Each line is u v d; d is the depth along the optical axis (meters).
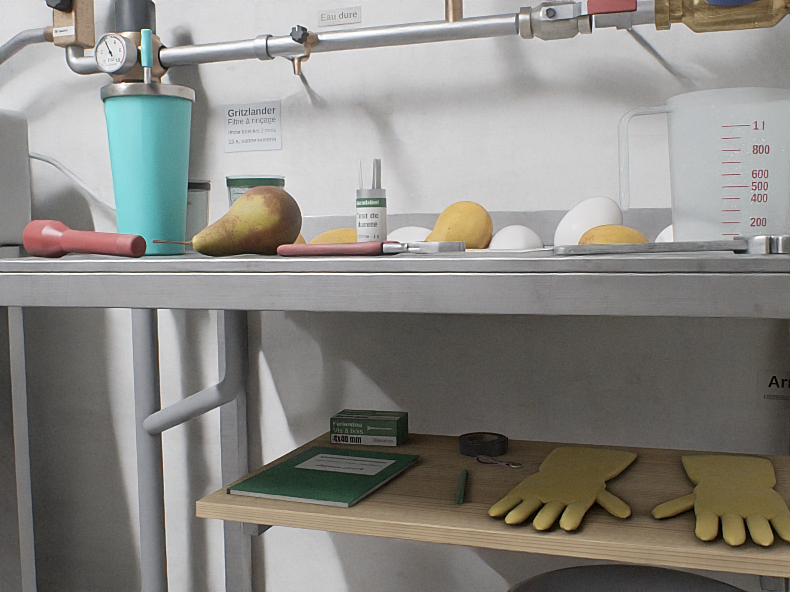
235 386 1.228
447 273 0.706
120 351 1.487
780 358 1.145
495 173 1.253
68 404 1.532
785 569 0.757
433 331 1.300
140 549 1.503
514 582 1.286
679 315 0.649
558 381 1.244
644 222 1.178
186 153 0.964
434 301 0.711
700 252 0.759
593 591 1.003
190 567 1.471
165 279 0.793
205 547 1.459
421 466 1.084
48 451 1.554
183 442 1.458
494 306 0.694
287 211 0.868
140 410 1.357
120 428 1.498
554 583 0.989
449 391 1.299
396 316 1.318
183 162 0.959
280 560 1.413
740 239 0.691
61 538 1.558
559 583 0.992
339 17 1.312
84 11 1.361
